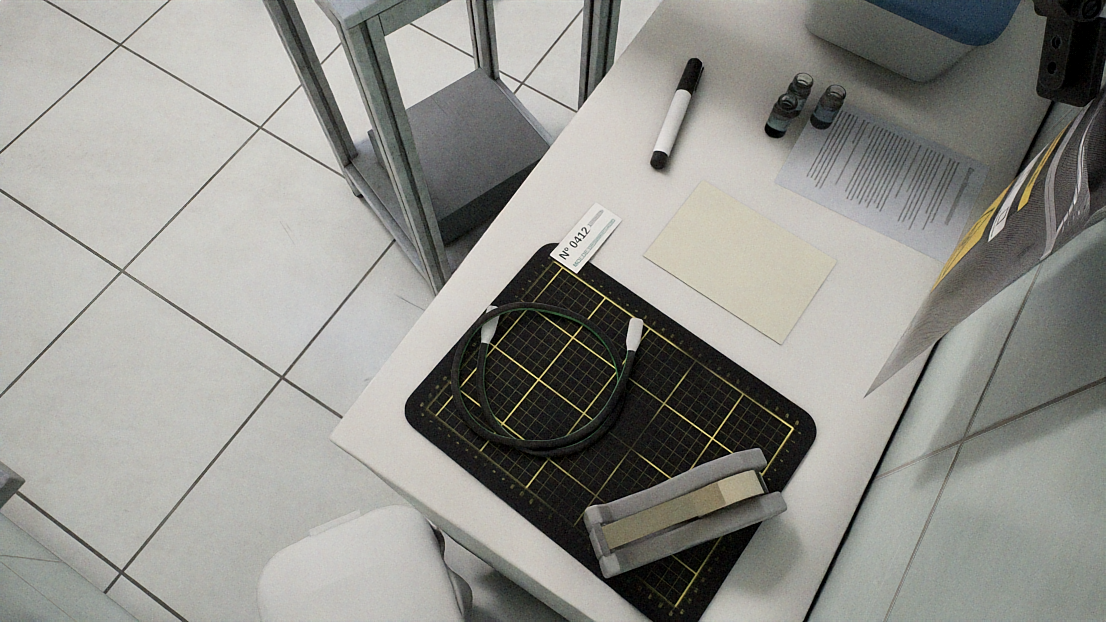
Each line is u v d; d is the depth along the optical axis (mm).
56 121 1794
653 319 685
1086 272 472
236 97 1826
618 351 673
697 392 659
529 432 644
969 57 805
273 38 1896
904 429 640
